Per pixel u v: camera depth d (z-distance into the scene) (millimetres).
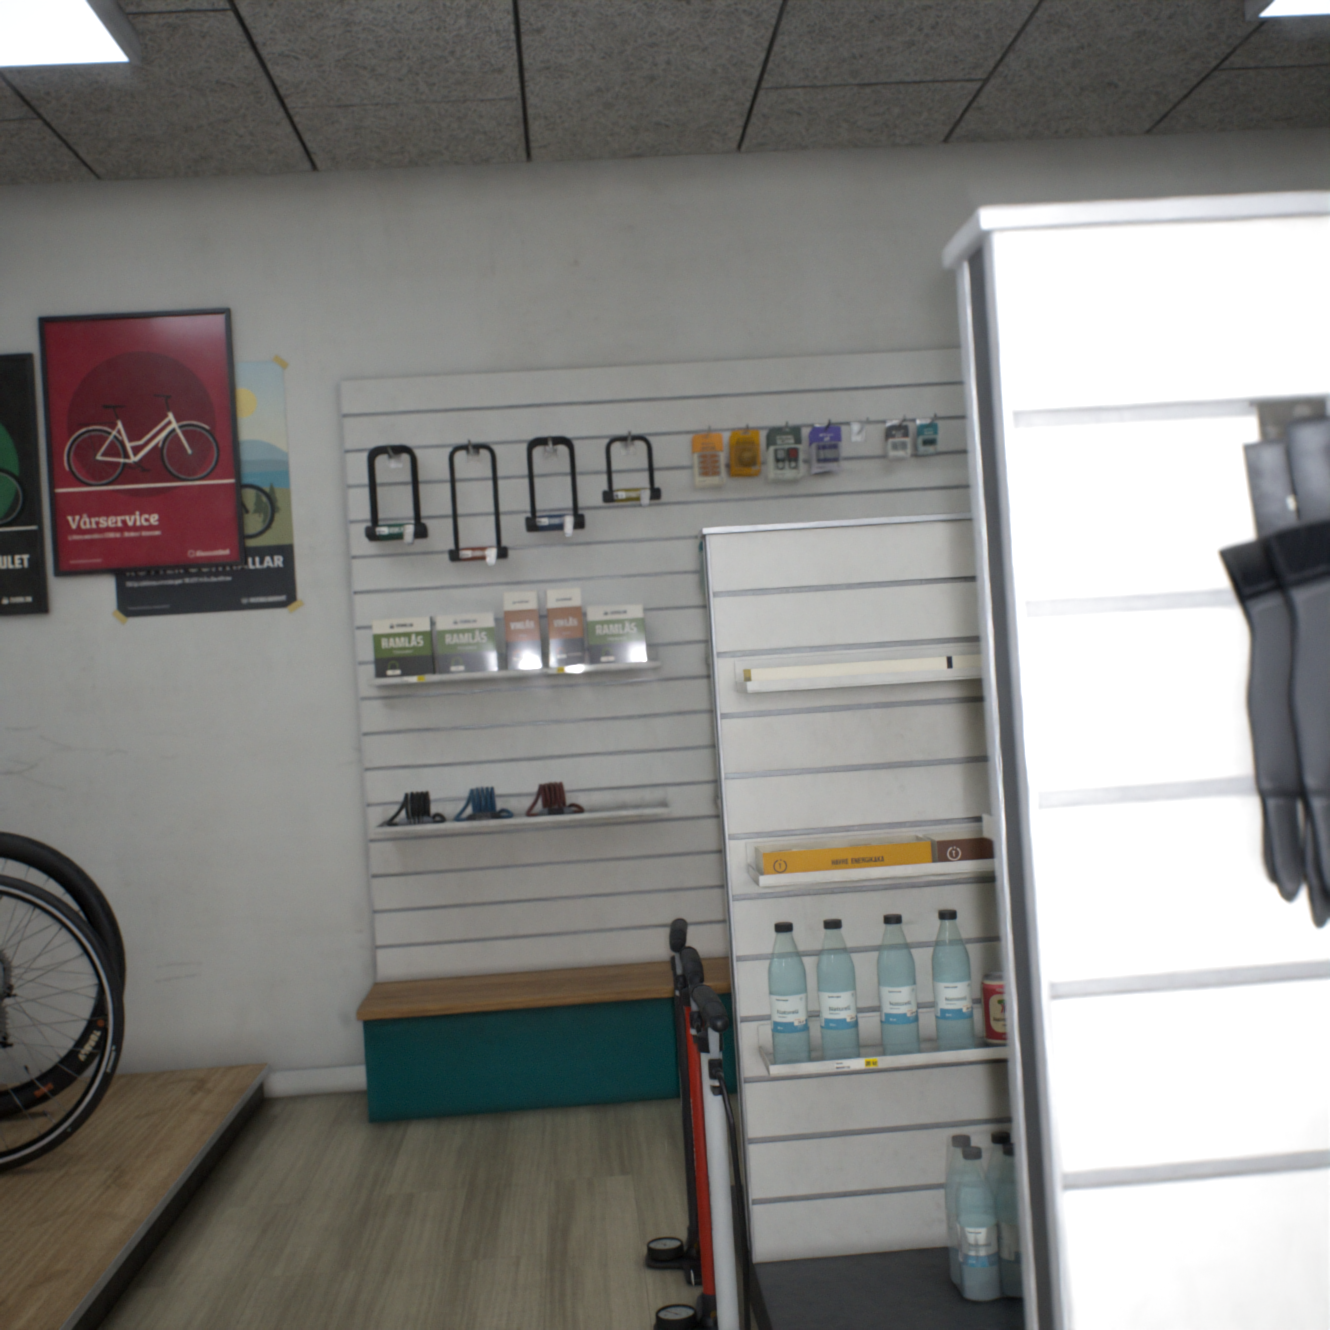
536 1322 2810
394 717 4527
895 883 2733
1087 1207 861
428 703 4533
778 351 4626
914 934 2724
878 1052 2662
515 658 4431
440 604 4539
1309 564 776
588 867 4555
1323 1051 870
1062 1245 858
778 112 4304
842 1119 2712
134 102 3938
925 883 2736
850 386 4619
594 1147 3829
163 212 4523
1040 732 862
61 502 4492
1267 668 822
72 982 4482
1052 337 865
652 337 4604
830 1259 2695
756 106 4247
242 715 4520
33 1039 4473
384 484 4543
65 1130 3576
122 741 4498
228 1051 4506
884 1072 2718
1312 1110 869
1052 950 861
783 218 4632
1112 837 864
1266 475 838
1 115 3967
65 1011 4480
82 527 4495
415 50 3727
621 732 4566
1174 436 869
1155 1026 864
